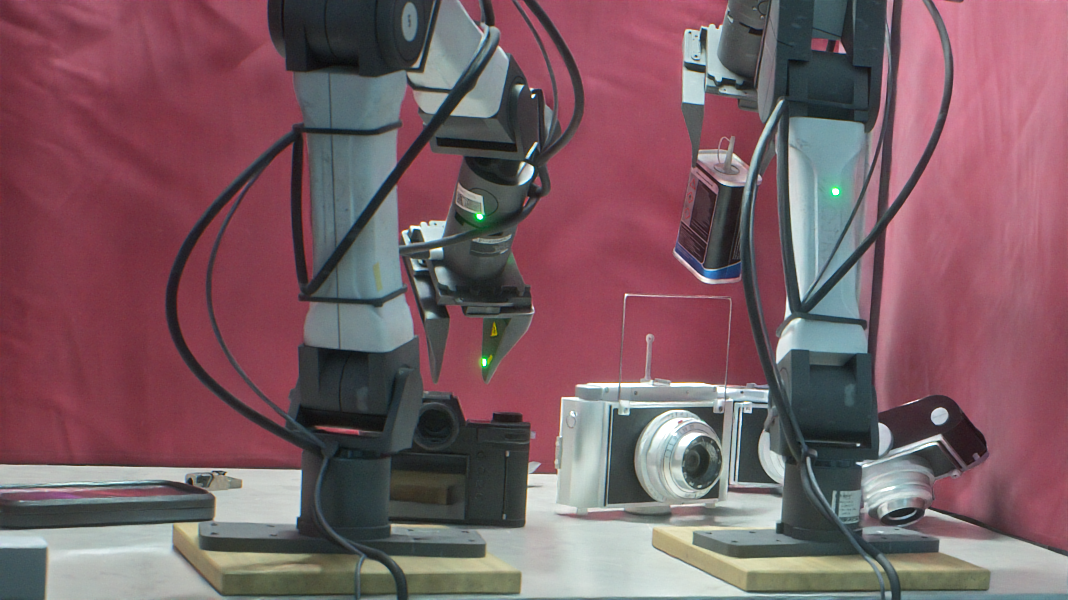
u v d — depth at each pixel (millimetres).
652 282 2321
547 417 2301
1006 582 1861
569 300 2291
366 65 1573
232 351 2145
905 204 2322
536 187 1907
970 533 2122
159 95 2083
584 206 2282
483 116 1800
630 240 2306
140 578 1584
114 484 1869
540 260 2270
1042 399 2082
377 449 1644
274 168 2139
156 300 2110
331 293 1633
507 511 1939
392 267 1656
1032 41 2112
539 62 2234
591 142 2274
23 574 1475
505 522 1940
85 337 2091
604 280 2302
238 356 2149
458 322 2238
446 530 1726
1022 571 1924
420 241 1951
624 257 2306
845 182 1864
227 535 1626
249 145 2121
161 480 1898
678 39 2290
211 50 2091
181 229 2107
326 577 1574
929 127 2276
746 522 2078
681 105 2157
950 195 2241
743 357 2379
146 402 2122
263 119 2125
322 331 1644
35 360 2068
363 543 1650
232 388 2152
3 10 2012
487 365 1991
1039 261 2086
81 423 2103
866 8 1870
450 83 1756
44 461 2088
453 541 1679
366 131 1591
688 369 2350
